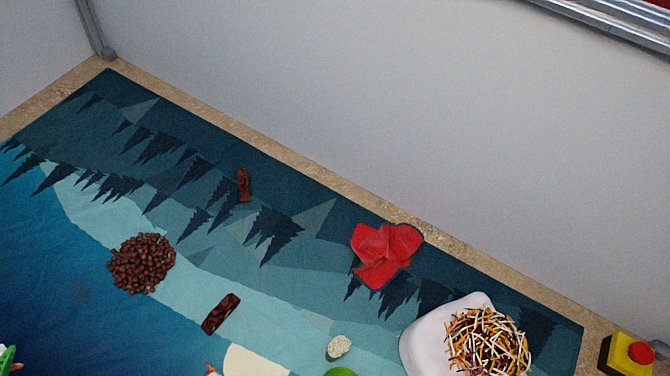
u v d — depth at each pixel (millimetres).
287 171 1064
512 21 606
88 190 985
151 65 1169
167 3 959
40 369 776
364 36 752
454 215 952
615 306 887
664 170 639
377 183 1015
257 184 1036
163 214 969
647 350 817
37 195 966
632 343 828
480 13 621
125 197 983
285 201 1017
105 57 1208
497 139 756
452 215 956
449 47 683
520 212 845
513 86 672
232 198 1008
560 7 534
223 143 1094
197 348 821
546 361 867
